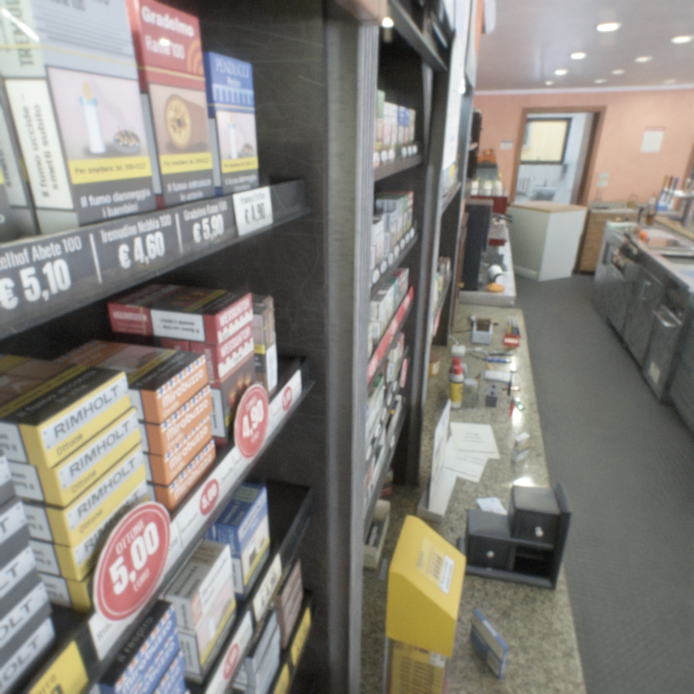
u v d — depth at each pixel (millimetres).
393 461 1517
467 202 3060
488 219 2997
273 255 491
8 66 198
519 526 1177
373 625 1109
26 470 225
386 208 997
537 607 1157
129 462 267
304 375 515
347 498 599
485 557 1229
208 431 351
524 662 1039
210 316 341
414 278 1282
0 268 175
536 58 3813
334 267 492
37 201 219
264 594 468
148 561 280
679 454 3104
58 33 198
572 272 7139
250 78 348
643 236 4762
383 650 1057
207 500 339
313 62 416
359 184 443
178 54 272
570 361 4345
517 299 5966
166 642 328
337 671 724
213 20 425
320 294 494
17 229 226
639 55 3740
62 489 225
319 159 444
